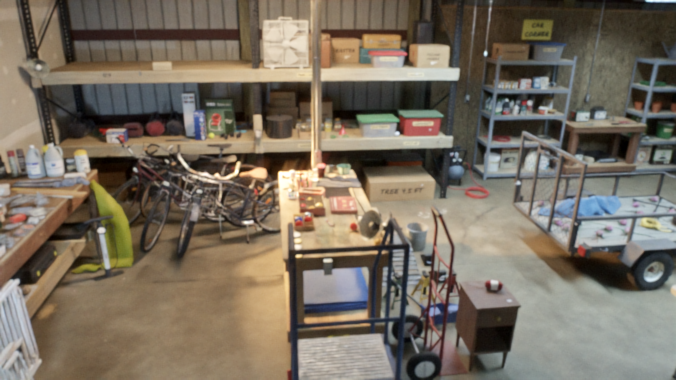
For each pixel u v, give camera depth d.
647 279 4.362
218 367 3.414
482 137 7.359
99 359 3.464
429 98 6.980
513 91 6.746
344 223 3.701
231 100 5.921
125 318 3.928
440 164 7.121
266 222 5.710
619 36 7.168
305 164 6.776
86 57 6.428
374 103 7.188
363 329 3.476
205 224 5.637
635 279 4.315
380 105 7.228
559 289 4.411
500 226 5.678
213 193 5.556
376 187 6.273
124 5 6.265
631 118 7.691
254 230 5.504
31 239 3.387
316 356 2.496
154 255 4.926
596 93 7.453
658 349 3.624
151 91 6.701
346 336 2.652
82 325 3.829
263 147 5.862
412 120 6.045
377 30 6.776
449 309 3.920
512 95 7.282
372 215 3.301
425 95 6.961
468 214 5.997
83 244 4.566
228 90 6.856
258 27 6.324
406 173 6.614
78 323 3.852
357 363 2.451
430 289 3.488
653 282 4.352
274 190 5.548
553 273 4.679
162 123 6.020
